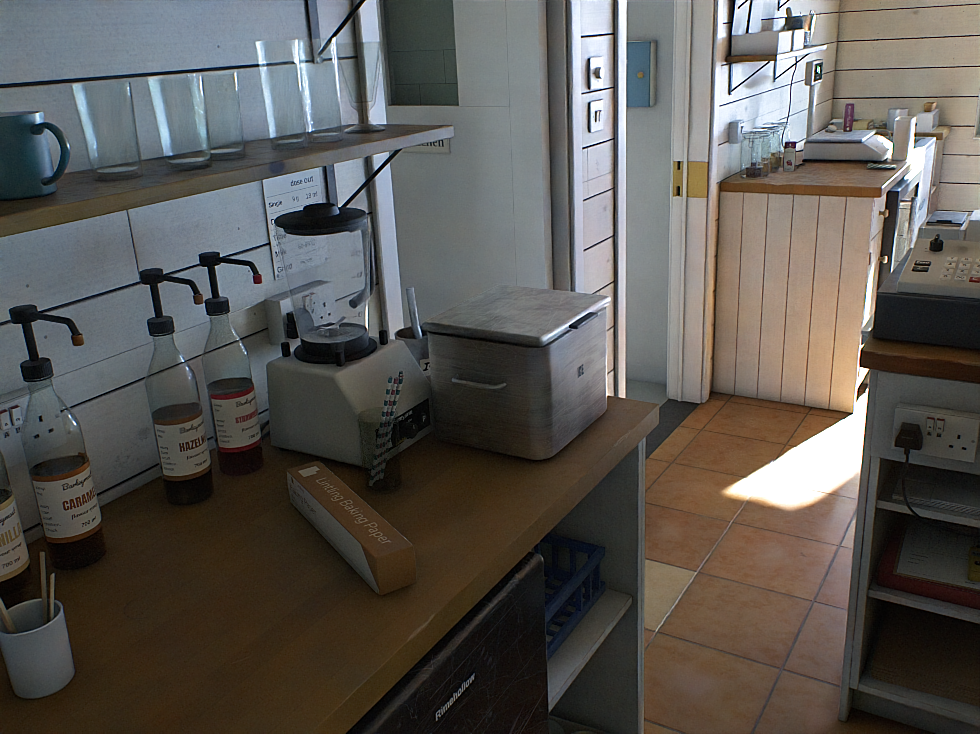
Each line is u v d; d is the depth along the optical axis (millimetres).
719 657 2450
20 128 1095
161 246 1496
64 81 1325
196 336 1582
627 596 1856
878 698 2211
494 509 1387
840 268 3706
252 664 1075
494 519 1359
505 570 1291
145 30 1419
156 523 1399
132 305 1464
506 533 1320
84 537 1275
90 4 1337
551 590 1888
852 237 3643
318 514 1331
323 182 1799
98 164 1266
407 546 1193
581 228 2762
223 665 1076
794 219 3733
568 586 1721
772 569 2820
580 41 2592
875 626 2305
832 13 5078
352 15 1665
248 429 1511
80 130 1349
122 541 1354
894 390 1890
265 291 1706
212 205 1573
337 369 1504
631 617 1878
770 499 3221
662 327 4172
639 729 1974
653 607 2667
